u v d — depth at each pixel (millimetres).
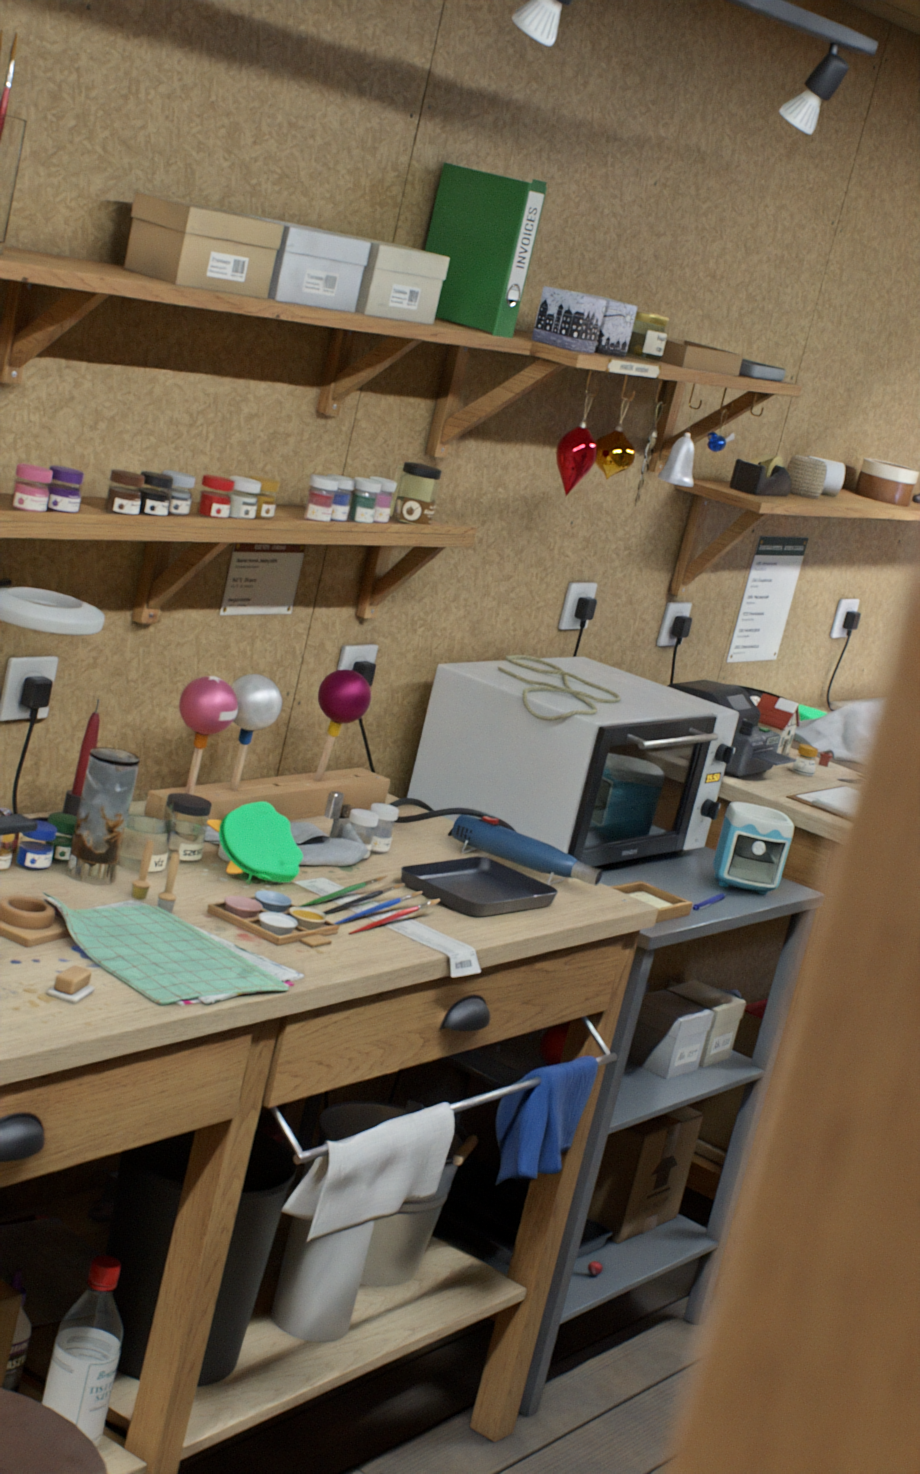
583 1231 3956
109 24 2850
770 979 5332
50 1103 2448
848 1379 296
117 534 2912
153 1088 2583
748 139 4112
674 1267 3945
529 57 3536
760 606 4707
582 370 3918
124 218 2967
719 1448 307
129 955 2693
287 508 3366
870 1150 292
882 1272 292
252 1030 2700
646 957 3499
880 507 4617
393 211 3389
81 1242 3331
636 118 3814
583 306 3477
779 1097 299
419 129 3380
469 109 3458
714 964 5067
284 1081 2786
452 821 3619
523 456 3856
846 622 5015
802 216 4350
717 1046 3958
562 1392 3763
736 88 4029
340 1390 3608
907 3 4036
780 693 4911
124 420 3078
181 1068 2613
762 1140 301
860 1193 294
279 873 3083
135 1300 2995
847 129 4383
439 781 3770
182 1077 2619
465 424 3591
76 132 2860
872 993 291
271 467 3347
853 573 5012
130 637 3219
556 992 3264
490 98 3490
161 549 3183
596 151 3752
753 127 4113
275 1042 2766
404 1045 2981
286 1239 3488
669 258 4027
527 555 3960
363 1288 3394
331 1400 3574
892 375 4861
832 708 5042
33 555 3021
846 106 4353
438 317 3450
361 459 3509
